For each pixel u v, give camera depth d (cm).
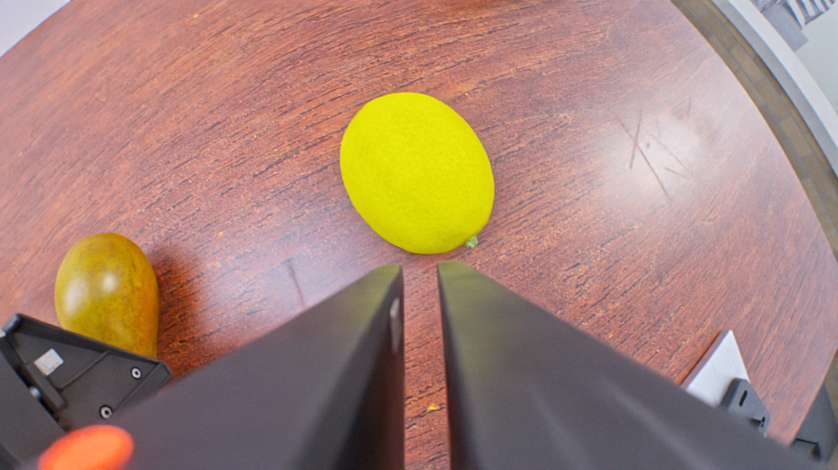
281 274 18.9
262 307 18.3
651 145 22.4
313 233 19.5
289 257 19.1
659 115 23.3
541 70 23.4
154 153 20.4
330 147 20.9
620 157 21.9
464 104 22.1
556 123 22.2
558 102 22.7
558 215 20.5
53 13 27.2
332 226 19.7
